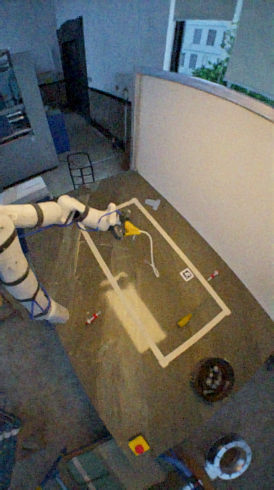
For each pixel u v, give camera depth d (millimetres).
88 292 920
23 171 2709
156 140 1089
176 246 1096
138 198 1326
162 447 505
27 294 438
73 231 1140
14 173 2633
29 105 1964
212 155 779
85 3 1706
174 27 1175
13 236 314
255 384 1271
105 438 947
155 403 626
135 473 729
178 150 966
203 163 855
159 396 644
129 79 2148
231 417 1116
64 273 975
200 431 1069
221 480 747
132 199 1317
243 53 866
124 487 654
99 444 911
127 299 906
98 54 2374
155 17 1164
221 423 1094
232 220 857
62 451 849
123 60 1995
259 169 601
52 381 1308
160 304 894
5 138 2134
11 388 1215
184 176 1034
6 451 580
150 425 568
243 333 796
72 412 1165
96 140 3716
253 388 1251
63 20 2561
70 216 571
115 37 1803
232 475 692
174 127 895
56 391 1260
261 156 566
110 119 3243
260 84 927
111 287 940
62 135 3099
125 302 897
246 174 667
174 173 1103
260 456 828
